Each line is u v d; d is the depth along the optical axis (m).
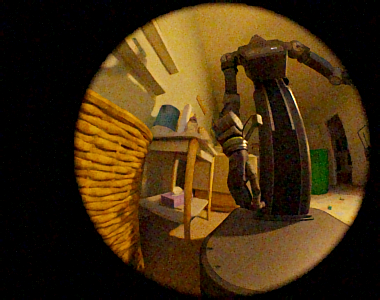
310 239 0.095
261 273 0.057
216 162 0.842
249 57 0.281
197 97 1.291
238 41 0.942
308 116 2.428
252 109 3.014
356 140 0.695
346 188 0.722
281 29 0.508
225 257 0.102
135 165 0.158
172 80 0.668
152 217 0.441
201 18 0.503
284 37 0.633
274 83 0.380
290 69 1.244
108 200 0.073
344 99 0.822
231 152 0.199
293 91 1.816
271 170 0.301
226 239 0.161
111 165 0.091
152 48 0.307
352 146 0.814
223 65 0.395
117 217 0.082
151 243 0.224
